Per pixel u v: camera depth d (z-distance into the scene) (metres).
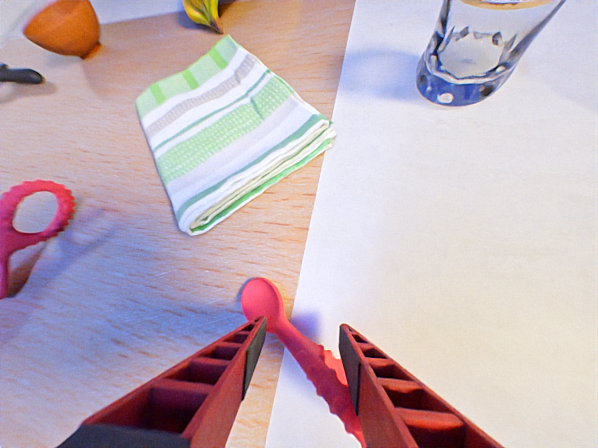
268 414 0.132
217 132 0.209
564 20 0.194
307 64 0.243
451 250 0.145
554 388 0.111
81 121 0.298
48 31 0.305
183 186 0.194
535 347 0.119
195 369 0.070
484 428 0.111
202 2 0.285
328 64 0.235
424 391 0.065
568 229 0.135
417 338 0.131
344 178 0.182
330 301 0.149
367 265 0.153
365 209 0.168
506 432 0.109
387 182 0.172
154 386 0.057
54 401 0.162
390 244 0.155
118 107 0.292
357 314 0.143
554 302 0.124
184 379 0.068
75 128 0.295
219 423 0.058
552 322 0.121
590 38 0.182
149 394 0.056
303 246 0.166
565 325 0.119
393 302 0.141
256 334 0.099
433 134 0.180
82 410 0.155
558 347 0.117
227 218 0.190
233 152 0.199
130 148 0.254
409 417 0.053
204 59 0.258
